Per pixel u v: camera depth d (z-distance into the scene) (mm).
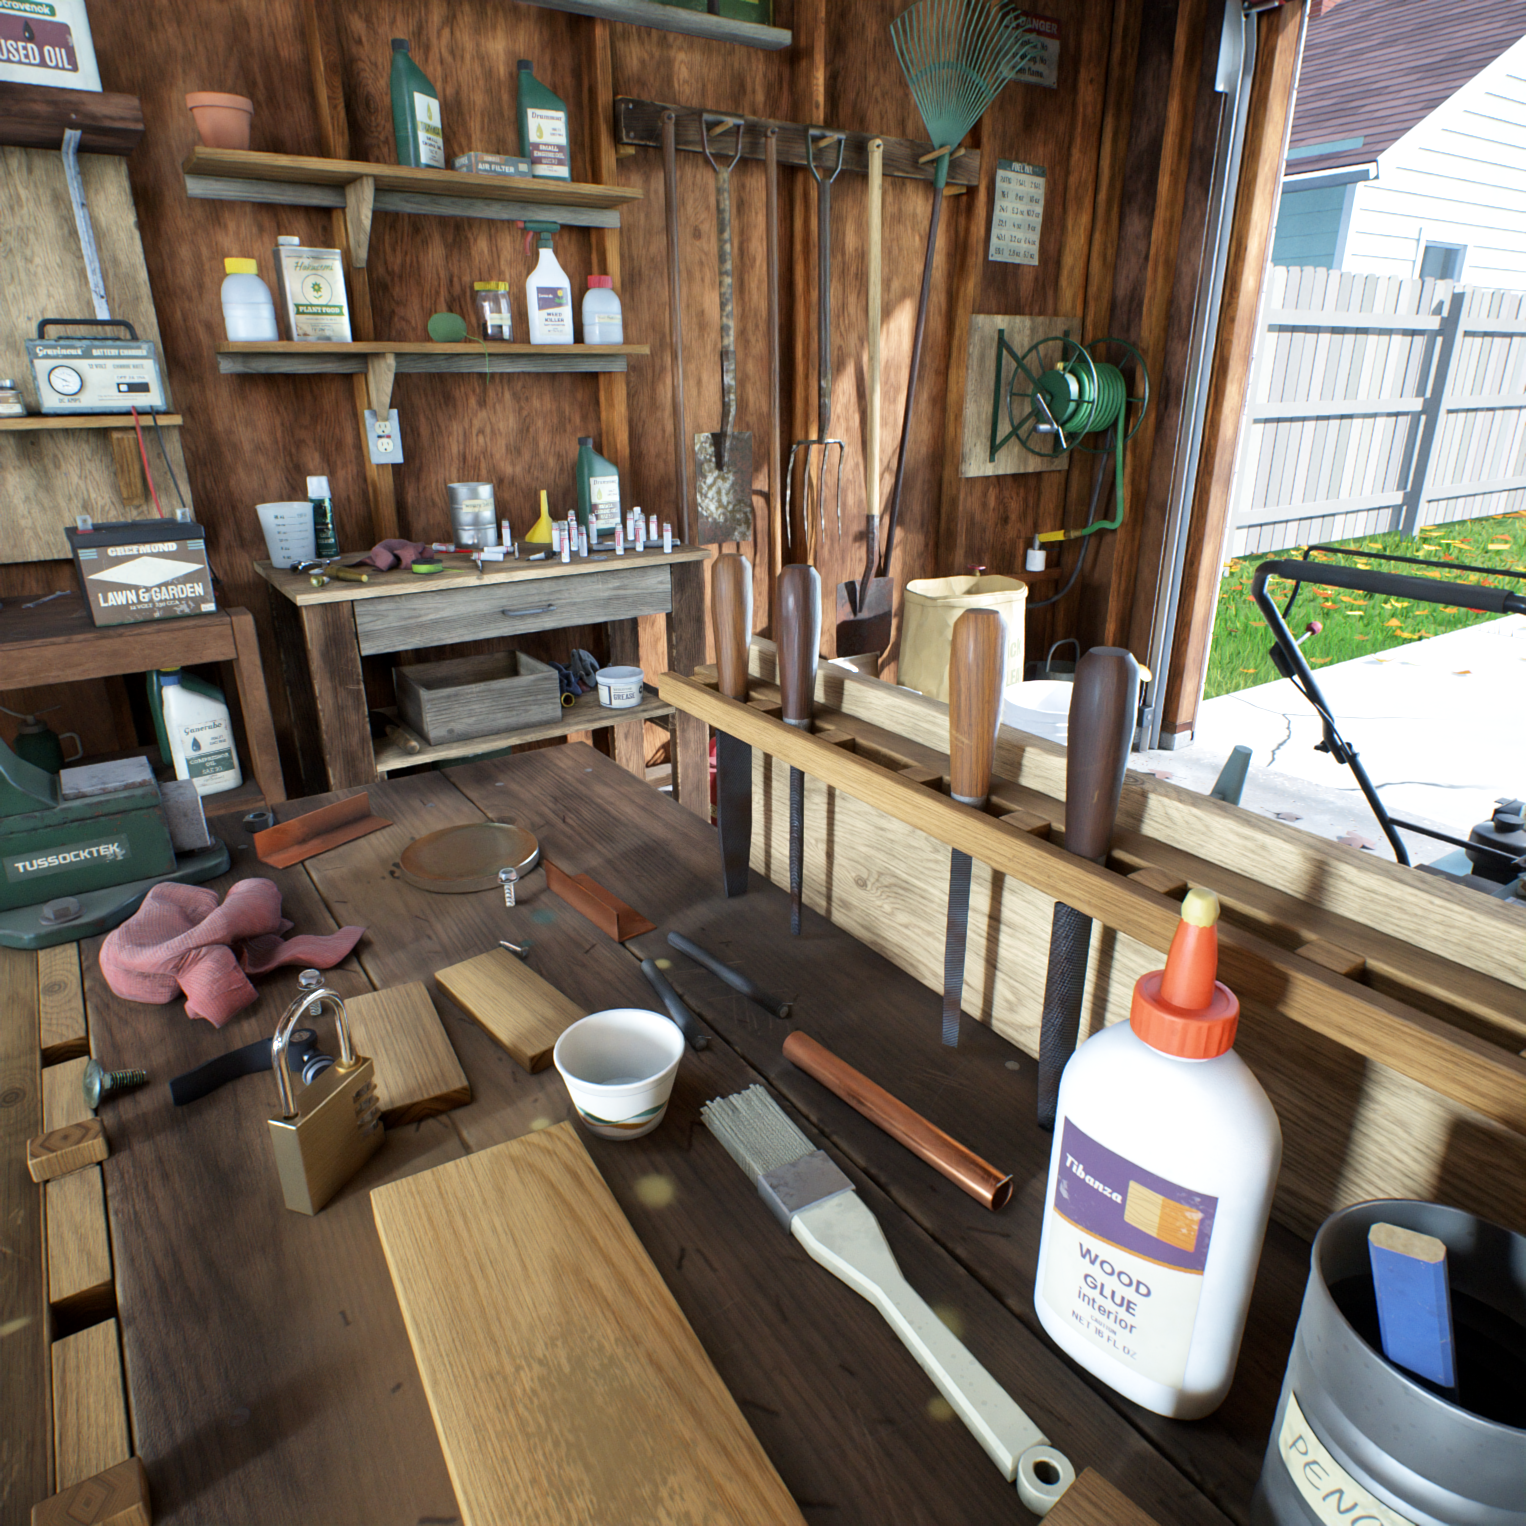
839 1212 438
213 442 2237
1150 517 3472
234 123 1906
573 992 614
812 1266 425
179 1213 454
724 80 2621
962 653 471
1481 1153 368
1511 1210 363
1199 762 3387
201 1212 454
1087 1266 363
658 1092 487
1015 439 3397
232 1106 520
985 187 3057
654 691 2576
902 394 3222
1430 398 7527
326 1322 401
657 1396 351
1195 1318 342
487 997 588
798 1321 401
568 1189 440
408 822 847
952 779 499
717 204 2526
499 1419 344
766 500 3060
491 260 2440
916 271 3115
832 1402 369
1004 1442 345
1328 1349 279
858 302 3034
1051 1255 380
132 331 1943
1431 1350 251
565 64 2403
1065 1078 361
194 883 743
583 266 2563
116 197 1945
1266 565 1464
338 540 2436
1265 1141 323
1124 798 467
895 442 3262
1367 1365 266
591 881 743
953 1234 441
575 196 2272
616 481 2563
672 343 2570
